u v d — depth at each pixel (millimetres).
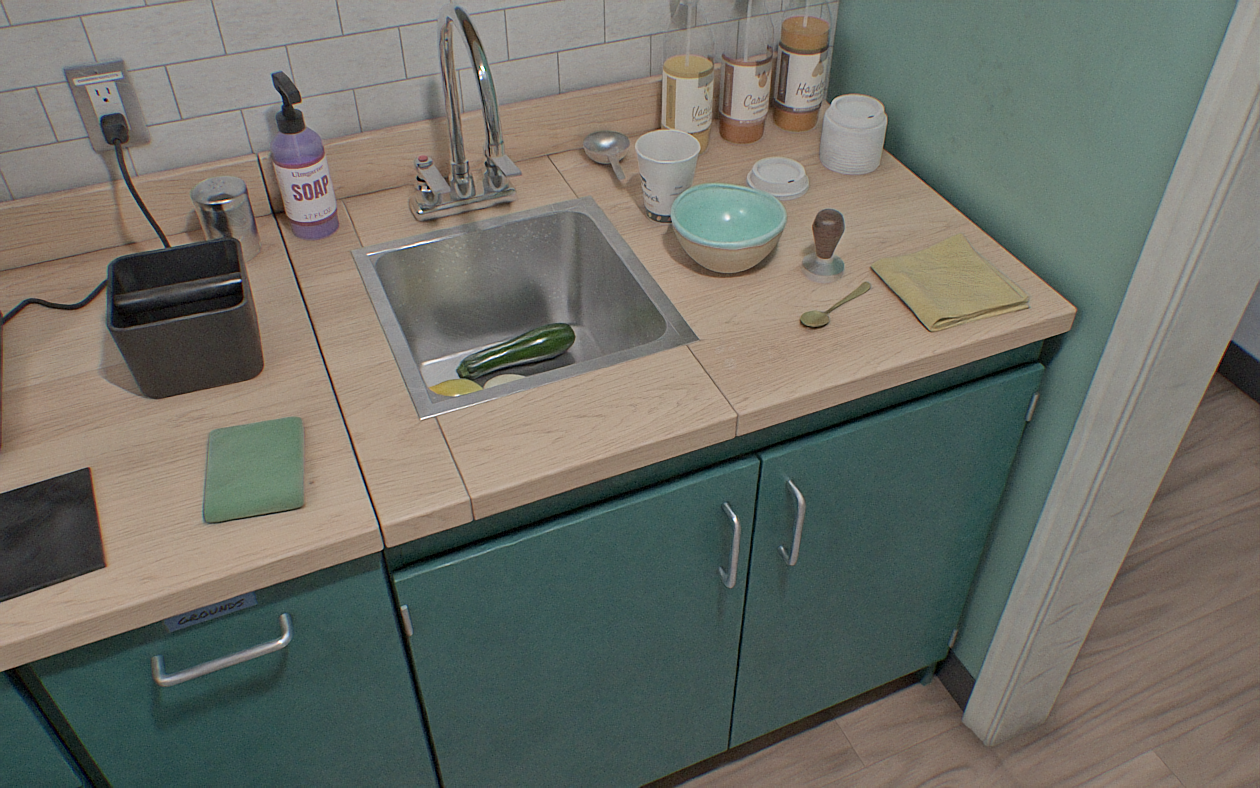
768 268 1429
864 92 1719
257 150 1470
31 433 1182
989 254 1458
